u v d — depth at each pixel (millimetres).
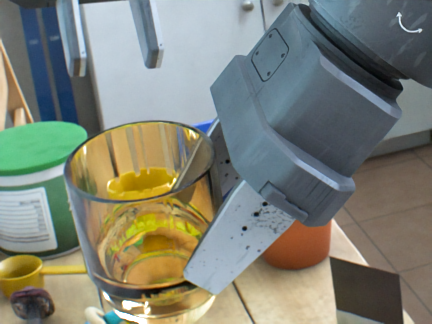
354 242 2703
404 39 476
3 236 1149
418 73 487
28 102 3062
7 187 1120
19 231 1137
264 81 511
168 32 2853
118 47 2818
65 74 2961
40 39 2926
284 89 488
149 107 2882
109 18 2793
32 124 1239
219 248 496
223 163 562
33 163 1121
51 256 1151
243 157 476
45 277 1112
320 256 1092
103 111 2843
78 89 3102
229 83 539
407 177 3043
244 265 502
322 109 479
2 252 1165
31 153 1150
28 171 1114
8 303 1061
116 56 2822
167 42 2858
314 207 476
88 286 1087
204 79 2915
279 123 480
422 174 3051
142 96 2869
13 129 1228
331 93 478
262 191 470
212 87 554
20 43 3016
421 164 3118
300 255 1078
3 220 1138
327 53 489
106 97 2838
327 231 1092
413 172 3071
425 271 2522
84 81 3103
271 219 497
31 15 2909
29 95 3058
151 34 599
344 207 2902
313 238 1076
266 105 494
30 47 2920
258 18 2925
